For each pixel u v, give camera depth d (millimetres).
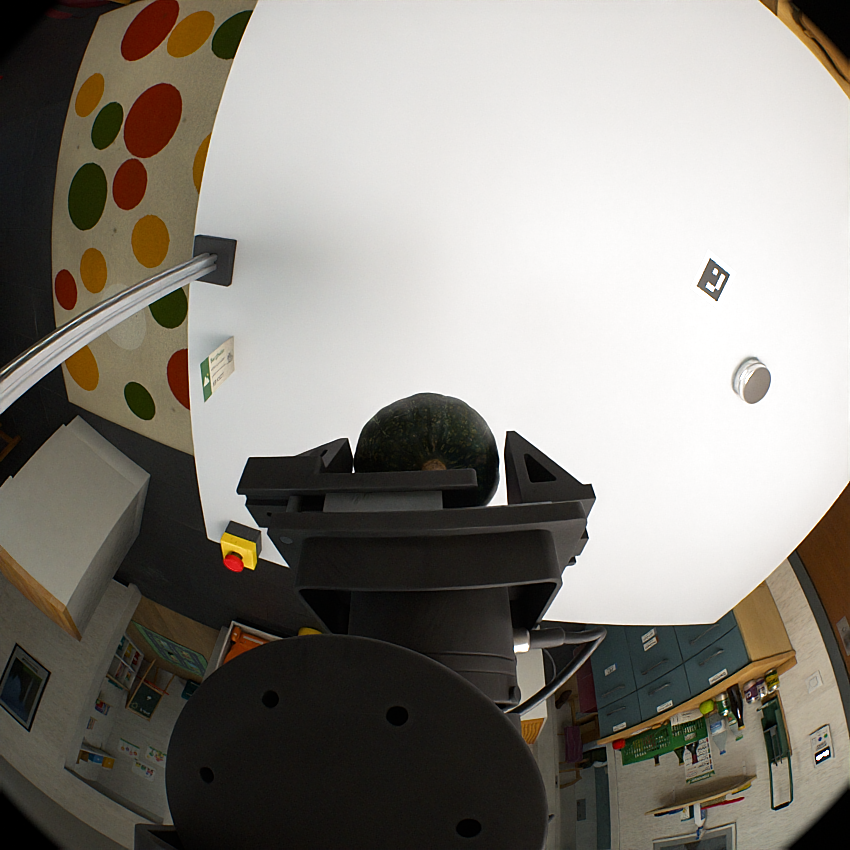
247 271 421
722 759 930
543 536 116
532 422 516
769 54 148
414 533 118
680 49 206
